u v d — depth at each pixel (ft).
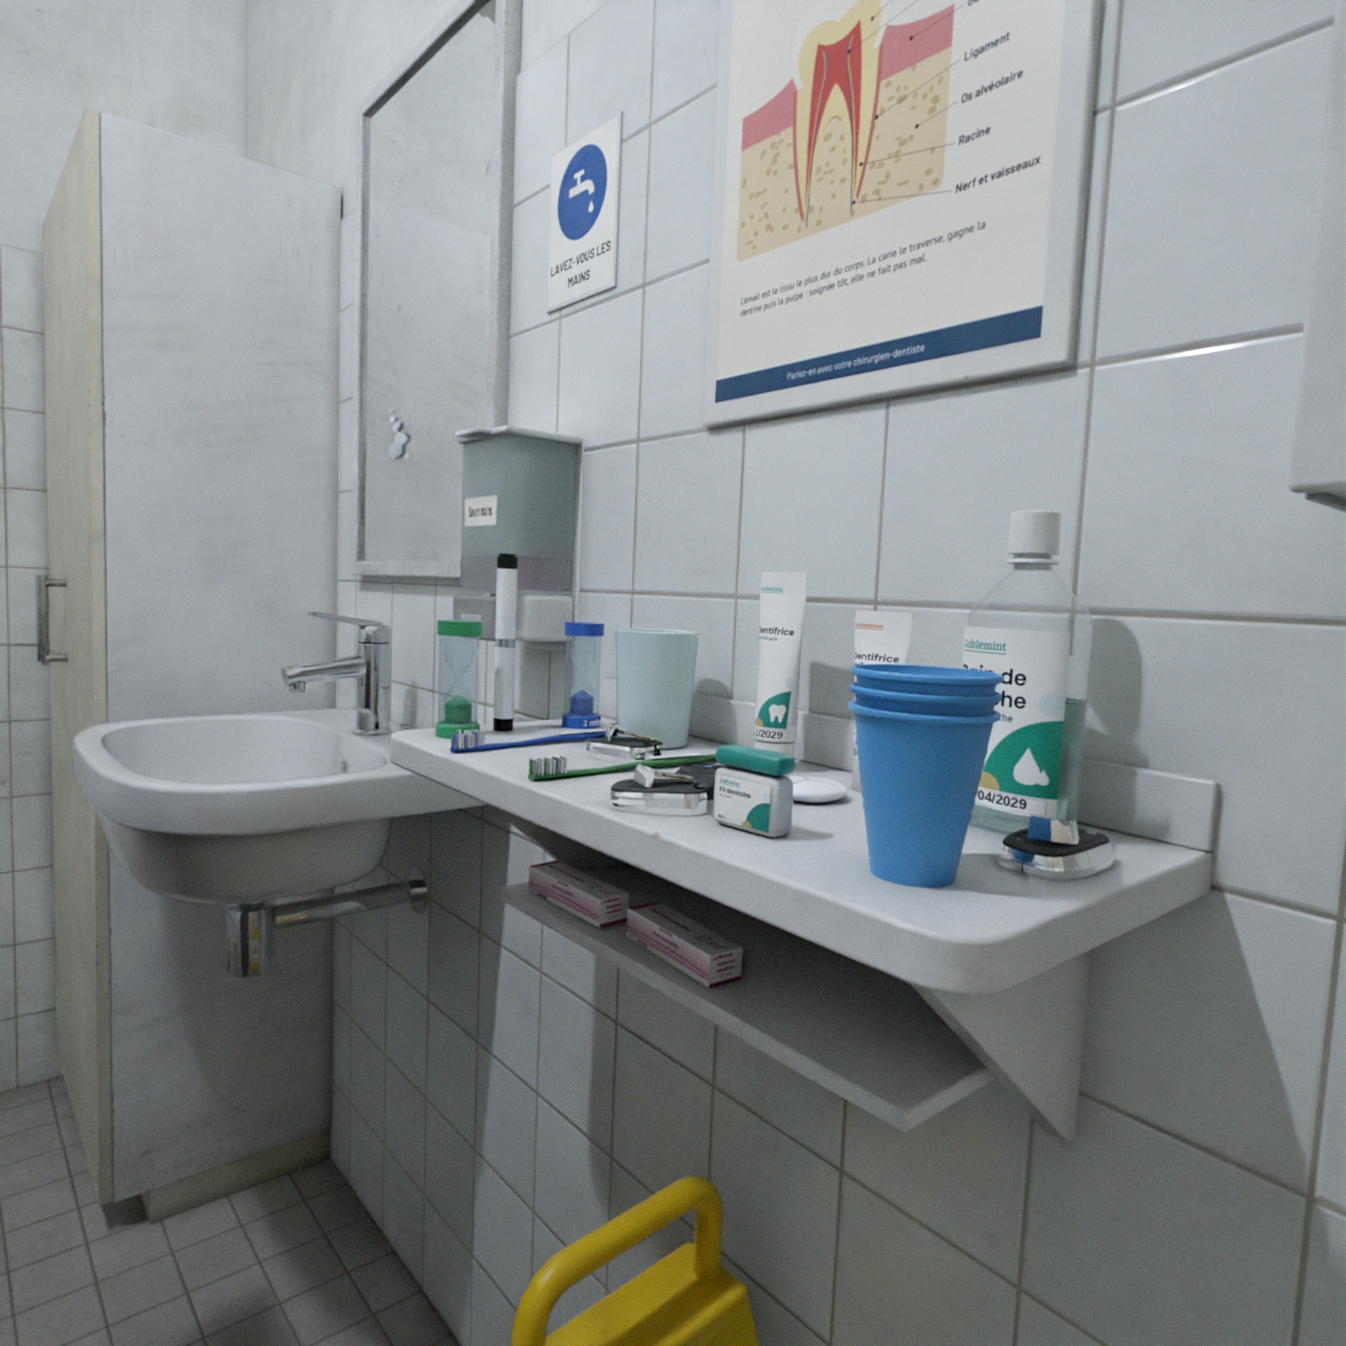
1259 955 1.578
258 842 3.054
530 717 3.462
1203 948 1.647
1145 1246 1.739
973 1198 2.026
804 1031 1.792
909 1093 1.581
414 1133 4.394
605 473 3.047
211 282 4.500
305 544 4.910
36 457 5.669
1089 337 1.782
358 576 4.790
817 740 2.324
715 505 2.630
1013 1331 1.958
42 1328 4.056
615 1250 2.007
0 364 5.512
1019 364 1.868
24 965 5.876
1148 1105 1.729
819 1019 1.846
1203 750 1.640
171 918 4.650
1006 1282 1.968
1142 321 1.704
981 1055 1.619
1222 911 1.622
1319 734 1.503
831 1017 1.857
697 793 1.741
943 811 1.325
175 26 5.952
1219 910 1.625
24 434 5.619
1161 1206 1.714
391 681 4.484
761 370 2.436
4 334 5.511
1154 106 1.679
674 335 2.754
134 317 4.303
